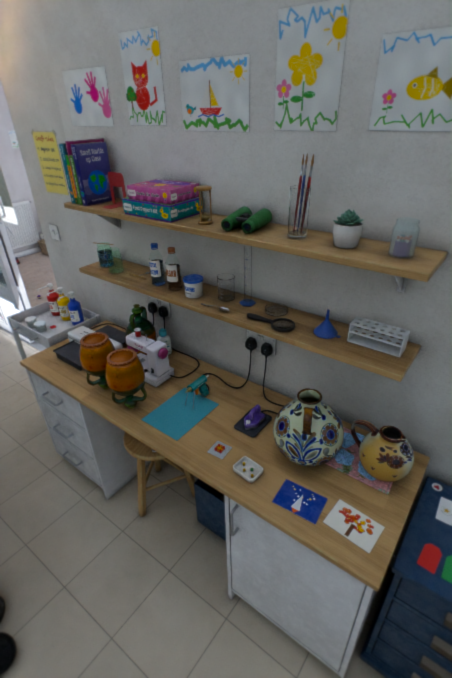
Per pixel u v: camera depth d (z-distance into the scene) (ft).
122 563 5.935
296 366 5.282
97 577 5.764
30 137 6.688
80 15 4.921
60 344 6.834
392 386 4.520
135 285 5.612
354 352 3.993
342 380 4.917
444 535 4.035
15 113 6.650
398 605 4.045
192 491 6.844
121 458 6.867
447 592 3.565
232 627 5.179
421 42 3.037
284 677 4.716
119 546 6.167
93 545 6.189
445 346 3.951
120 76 4.957
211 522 6.225
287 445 4.121
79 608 5.410
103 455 6.473
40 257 18.403
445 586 3.609
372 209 3.803
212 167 4.712
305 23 3.457
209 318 5.925
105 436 6.374
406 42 3.092
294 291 4.772
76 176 5.365
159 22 4.309
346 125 3.619
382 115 3.406
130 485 7.163
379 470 4.001
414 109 3.249
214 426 5.009
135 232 6.100
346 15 3.251
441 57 3.004
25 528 6.462
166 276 5.891
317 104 3.686
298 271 4.615
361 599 3.626
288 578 4.259
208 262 5.433
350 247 3.666
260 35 3.733
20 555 6.071
